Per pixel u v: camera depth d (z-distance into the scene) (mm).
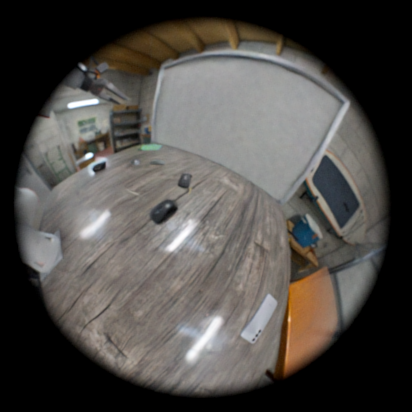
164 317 103
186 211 335
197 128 614
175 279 182
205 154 745
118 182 336
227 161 694
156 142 903
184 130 671
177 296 152
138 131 1734
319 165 418
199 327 99
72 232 109
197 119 558
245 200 479
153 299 128
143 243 218
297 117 197
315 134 178
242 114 396
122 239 199
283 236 373
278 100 196
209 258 243
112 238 186
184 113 553
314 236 604
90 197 226
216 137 602
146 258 195
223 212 377
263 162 543
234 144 577
